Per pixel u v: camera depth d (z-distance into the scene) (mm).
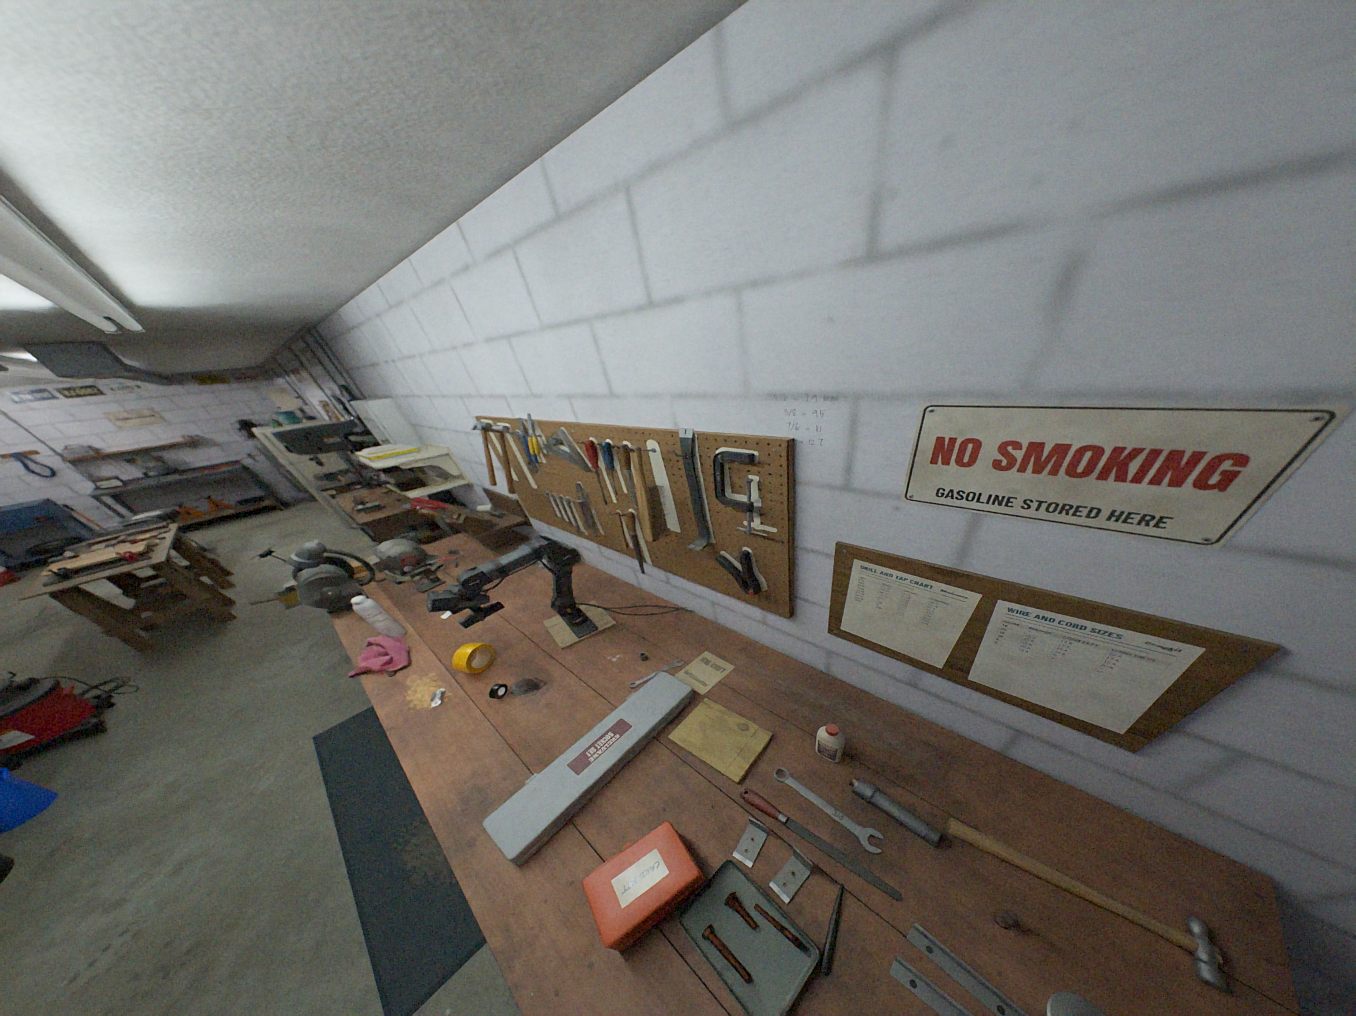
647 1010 561
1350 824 519
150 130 513
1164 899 612
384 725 1068
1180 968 548
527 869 731
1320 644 434
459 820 823
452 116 550
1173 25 286
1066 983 546
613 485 1174
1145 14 290
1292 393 348
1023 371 453
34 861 1550
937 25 350
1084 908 612
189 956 1239
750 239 552
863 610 839
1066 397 443
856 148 430
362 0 369
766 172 494
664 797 825
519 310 988
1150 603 511
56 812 1732
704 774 861
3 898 1441
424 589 1702
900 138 405
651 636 1293
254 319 1905
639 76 510
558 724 1016
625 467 1021
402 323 1503
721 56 454
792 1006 551
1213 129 300
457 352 1353
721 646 1218
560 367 1024
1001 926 599
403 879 1366
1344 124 271
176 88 449
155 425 4974
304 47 413
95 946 1285
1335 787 505
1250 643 462
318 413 4560
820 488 733
